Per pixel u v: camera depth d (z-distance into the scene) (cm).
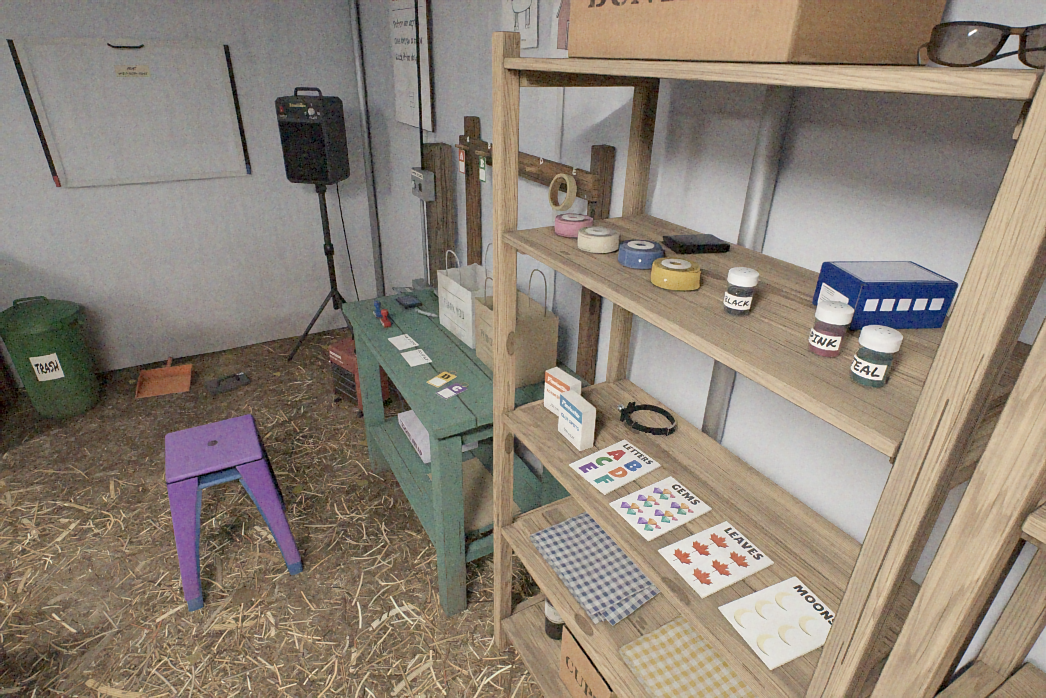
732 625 87.5
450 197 237.6
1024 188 42.8
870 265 82.5
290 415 288.6
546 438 129.5
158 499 233.2
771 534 105.2
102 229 294.4
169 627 181.8
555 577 140.0
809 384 65.1
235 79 296.2
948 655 56.4
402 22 251.6
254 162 315.4
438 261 246.6
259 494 185.5
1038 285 45.7
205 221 315.2
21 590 193.1
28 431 272.4
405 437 231.8
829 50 65.3
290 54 303.5
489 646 178.1
